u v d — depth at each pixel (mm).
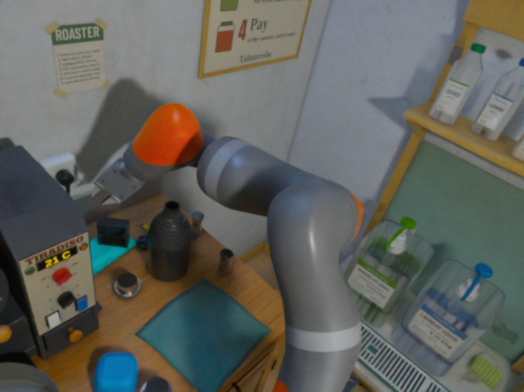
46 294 816
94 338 1013
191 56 1263
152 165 891
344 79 1734
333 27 1681
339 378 665
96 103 1106
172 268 1150
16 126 979
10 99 934
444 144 1546
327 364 660
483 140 1278
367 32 1591
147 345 1024
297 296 653
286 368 704
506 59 1312
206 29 1233
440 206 1623
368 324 1678
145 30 1095
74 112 1072
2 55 873
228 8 1255
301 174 763
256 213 786
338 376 664
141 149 879
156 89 1233
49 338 892
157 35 1131
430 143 1561
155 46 1146
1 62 879
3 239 718
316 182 677
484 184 1477
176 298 1144
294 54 1645
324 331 658
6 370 830
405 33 1496
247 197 751
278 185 755
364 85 1681
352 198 701
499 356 1675
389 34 1536
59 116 1047
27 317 855
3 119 947
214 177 758
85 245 816
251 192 747
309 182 676
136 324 1064
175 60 1226
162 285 1176
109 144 1215
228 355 1039
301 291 645
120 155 1270
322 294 641
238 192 744
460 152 1517
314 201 625
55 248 767
